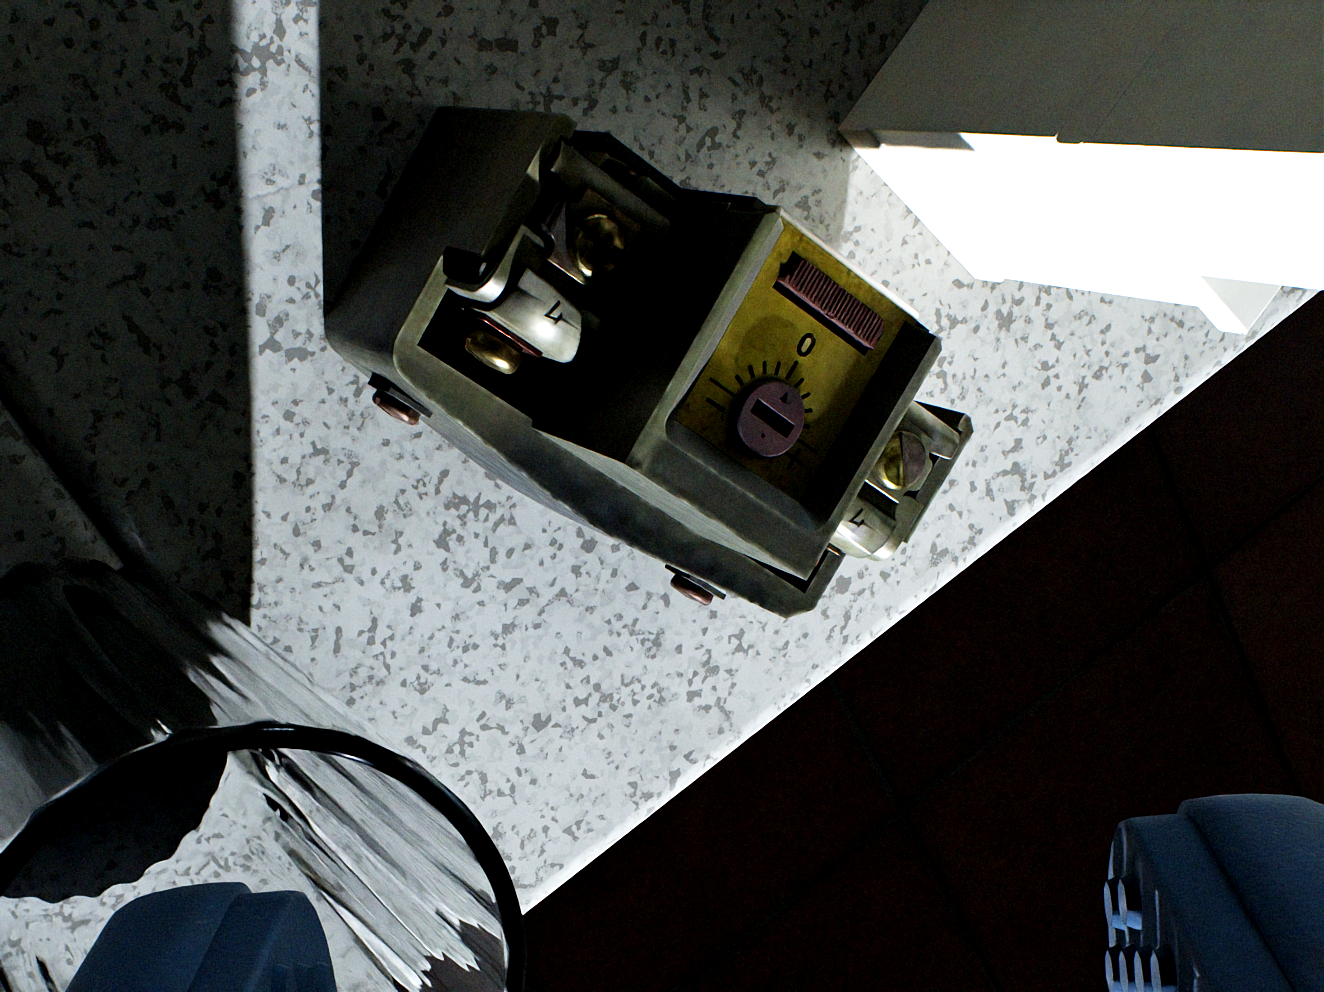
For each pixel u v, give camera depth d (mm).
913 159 314
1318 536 1583
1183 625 1559
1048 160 283
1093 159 272
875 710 1470
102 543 299
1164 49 267
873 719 1472
